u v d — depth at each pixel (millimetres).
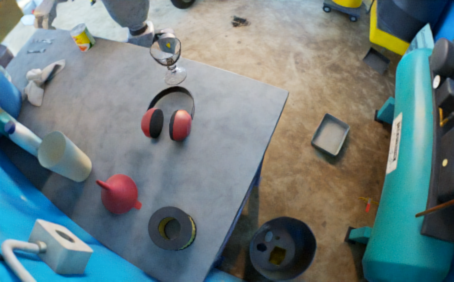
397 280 700
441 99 838
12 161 723
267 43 2058
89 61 909
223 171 675
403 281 680
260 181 1539
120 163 701
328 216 1402
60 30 1050
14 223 306
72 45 974
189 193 652
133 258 574
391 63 1914
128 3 918
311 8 2273
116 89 827
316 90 1816
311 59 1956
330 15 2218
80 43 894
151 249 586
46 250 274
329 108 1740
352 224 1360
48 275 238
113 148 725
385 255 797
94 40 956
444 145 788
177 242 539
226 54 2024
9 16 91
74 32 865
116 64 883
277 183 1526
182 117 676
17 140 547
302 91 1818
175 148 713
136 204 641
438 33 1637
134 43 1136
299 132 1671
